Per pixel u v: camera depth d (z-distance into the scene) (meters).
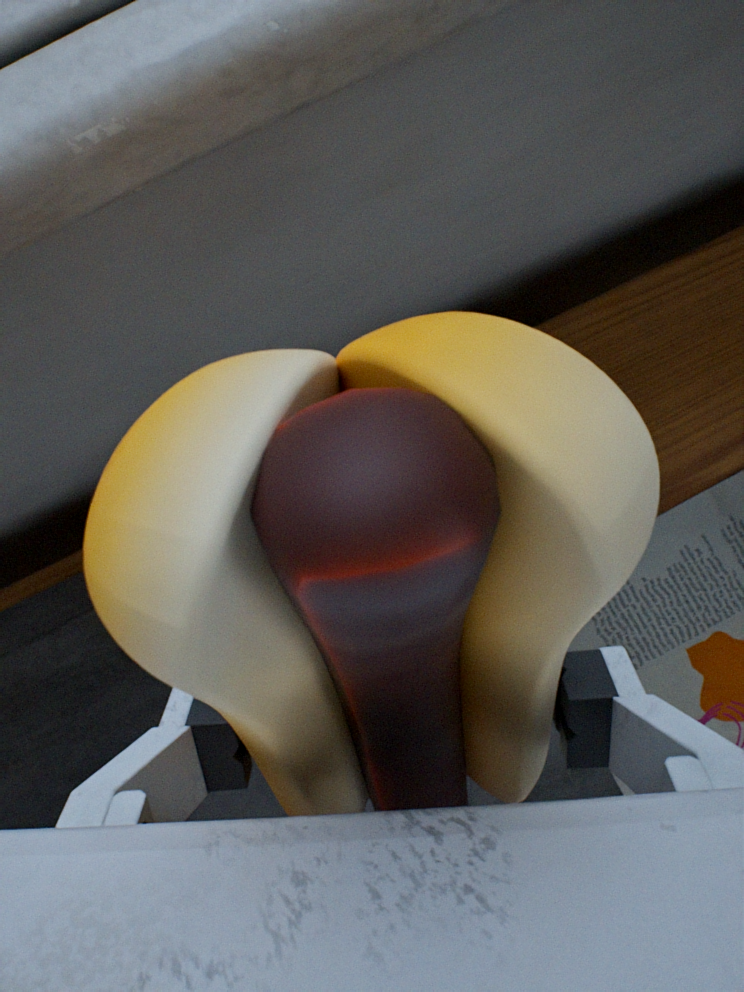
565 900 0.097
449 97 0.236
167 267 0.254
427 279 0.367
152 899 0.102
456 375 0.071
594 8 0.225
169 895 0.103
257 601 0.078
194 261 0.258
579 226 0.393
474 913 0.096
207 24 0.145
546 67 0.244
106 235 0.223
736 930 0.091
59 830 0.116
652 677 0.364
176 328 0.297
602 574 0.071
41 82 0.146
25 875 0.107
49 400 0.304
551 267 0.434
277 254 0.279
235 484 0.067
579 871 0.100
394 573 0.061
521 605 0.091
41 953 0.097
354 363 0.083
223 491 0.067
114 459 0.078
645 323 0.388
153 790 0.140
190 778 0.148
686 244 0.517
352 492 0.061
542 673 0.114
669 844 0.102
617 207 0.392
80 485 0.416
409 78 0.218
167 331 0.296
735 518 0.372
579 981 0.087
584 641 0.368
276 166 0.229
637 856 0.101
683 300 0.388
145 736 0.144
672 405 0.382
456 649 0.113
